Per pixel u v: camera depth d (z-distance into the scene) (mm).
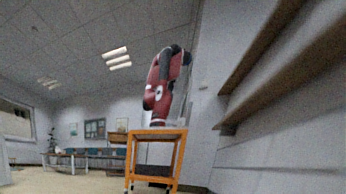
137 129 897
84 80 3329
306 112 398
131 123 3603
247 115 719
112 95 3645
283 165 467
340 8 304
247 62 735
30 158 4244
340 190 283
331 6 328
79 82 3432
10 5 1628
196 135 1285
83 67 2850
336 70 314
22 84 3604
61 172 2868
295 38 460
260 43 605
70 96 4235
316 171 346
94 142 4296
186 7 1568
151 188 1569
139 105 3392
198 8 1560
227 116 775
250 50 653
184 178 1433
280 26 512
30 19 1824
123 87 3458
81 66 2821
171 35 1976
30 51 2435
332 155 310
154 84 979
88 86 3604
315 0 378
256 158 634
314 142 362
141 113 3420
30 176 1967
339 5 307
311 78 380
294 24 466
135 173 1049
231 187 842
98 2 1589
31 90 3932
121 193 1216
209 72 1118
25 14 1751
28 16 1780
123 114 3640
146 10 1650
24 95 3801
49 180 1703
